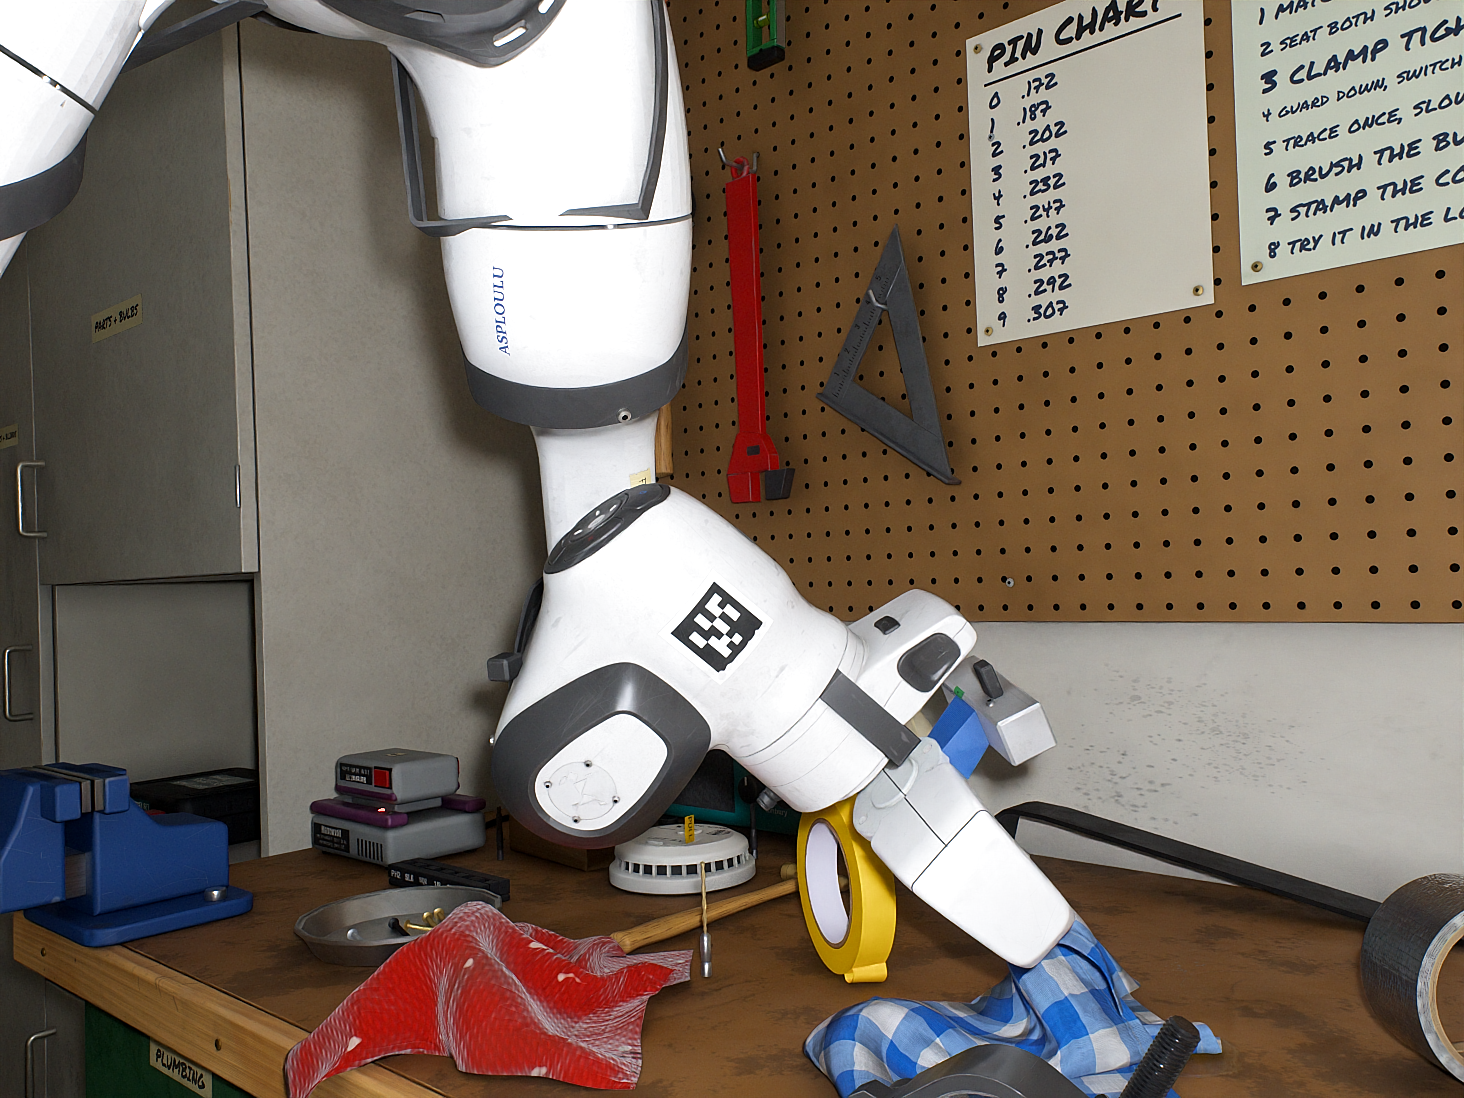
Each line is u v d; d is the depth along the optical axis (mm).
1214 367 984
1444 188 872
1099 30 1049
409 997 711
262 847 1312
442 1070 684
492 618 1512
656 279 521
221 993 833
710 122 1373
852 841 776
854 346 1204
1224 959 819
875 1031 646
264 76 1338
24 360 1761
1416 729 908
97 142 1557
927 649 605
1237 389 972
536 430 638
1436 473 877
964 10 1142
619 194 499
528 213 495
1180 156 1001
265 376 1322
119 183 1511
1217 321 982
